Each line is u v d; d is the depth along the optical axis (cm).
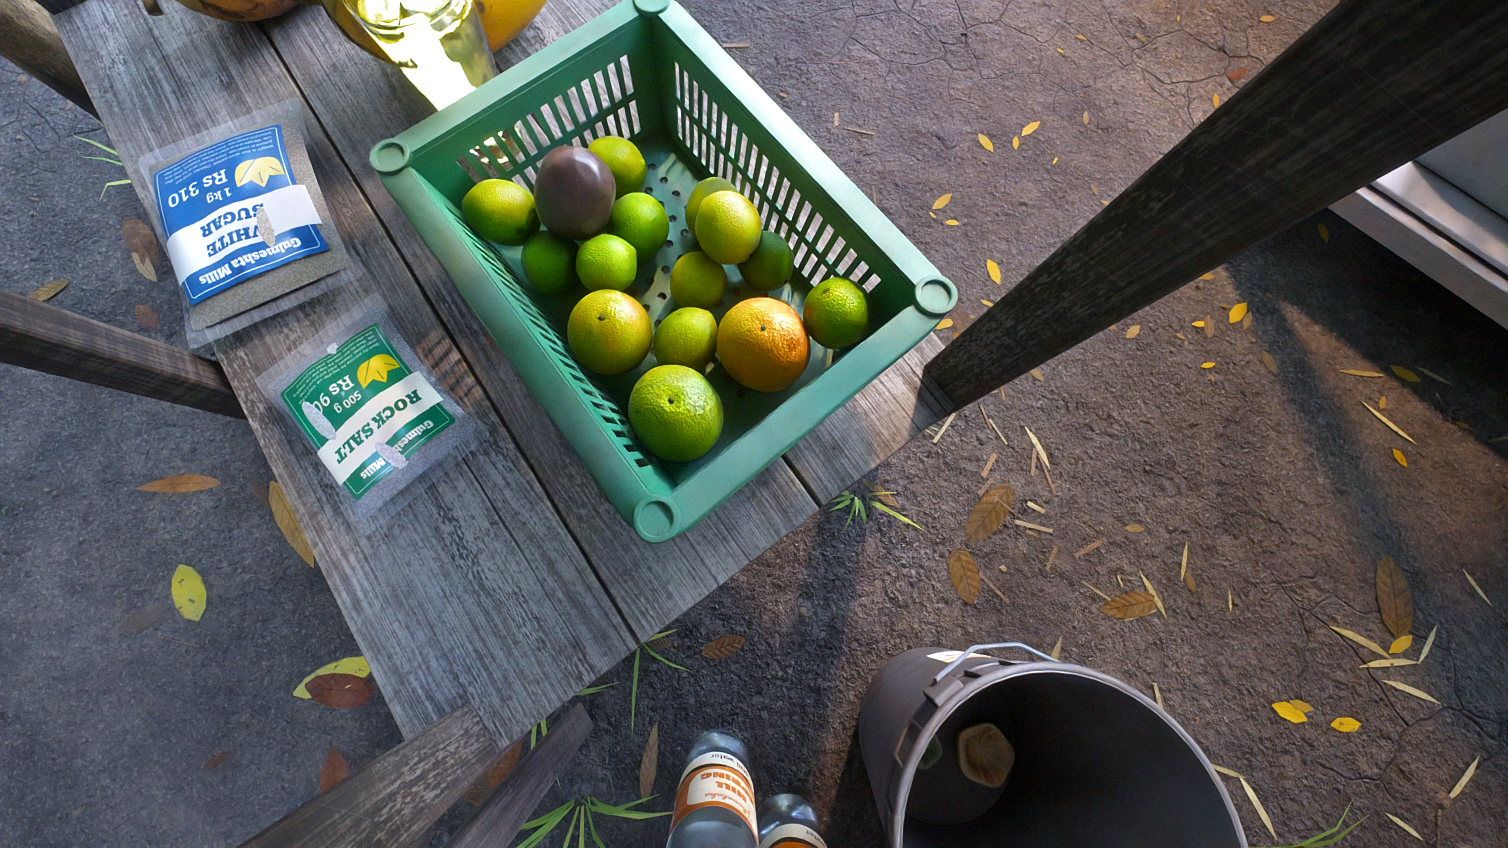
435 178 38.5
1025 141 88.0
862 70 91.5
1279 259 82.7
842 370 32.5
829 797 64.1
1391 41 13.3
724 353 37.5
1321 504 73.2
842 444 41.5
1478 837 63.4
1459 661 68.3
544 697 36.9
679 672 67.5
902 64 91.9
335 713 66.1
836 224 36.6
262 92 49.6
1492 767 65.3
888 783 45.5
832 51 92.5
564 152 36.4
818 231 38.8
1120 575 70.7
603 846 57.6
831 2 95.3
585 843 62.8
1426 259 69.4
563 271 40.2
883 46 92.8
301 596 69.5
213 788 64.0
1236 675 67.7
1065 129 88.6
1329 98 14.8
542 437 41.5
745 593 69.9
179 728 65.6
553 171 36.4
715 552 39.4
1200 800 42.6
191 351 78.0
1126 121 89.1
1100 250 23.6
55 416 75.4
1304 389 77.4
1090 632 68.9
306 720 65.9
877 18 94.4
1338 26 13.9
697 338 38.2
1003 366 34.2
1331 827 63.6
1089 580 70.5
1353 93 14.4
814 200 37.1
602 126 44.4
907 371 43.0
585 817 63.4
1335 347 79.1
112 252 82.0
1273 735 66.0
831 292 35.8
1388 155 14.5
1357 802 64.3
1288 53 15.0
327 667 67.2
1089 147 87.8
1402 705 67.0
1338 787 64.6
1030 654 68.2
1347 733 66.1
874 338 33.0
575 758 65.0
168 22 51.6
